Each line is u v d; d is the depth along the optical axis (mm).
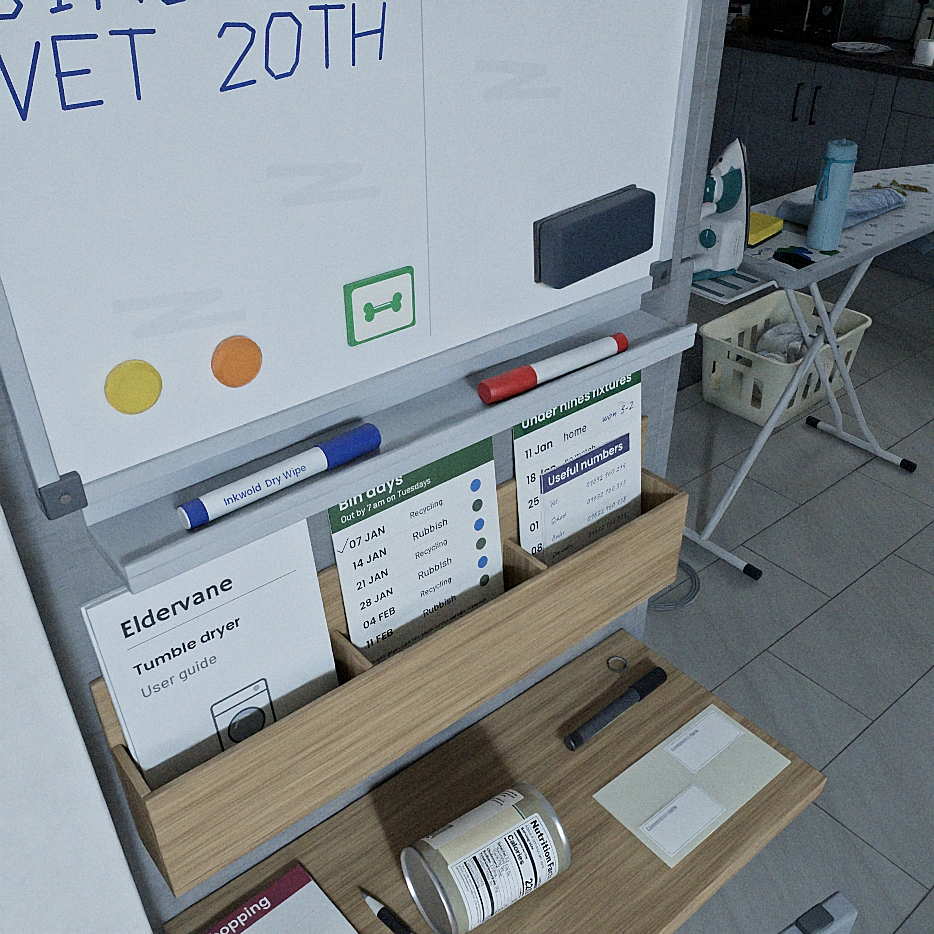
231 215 489
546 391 639
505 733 872
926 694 2221
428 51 522
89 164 432
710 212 2013
